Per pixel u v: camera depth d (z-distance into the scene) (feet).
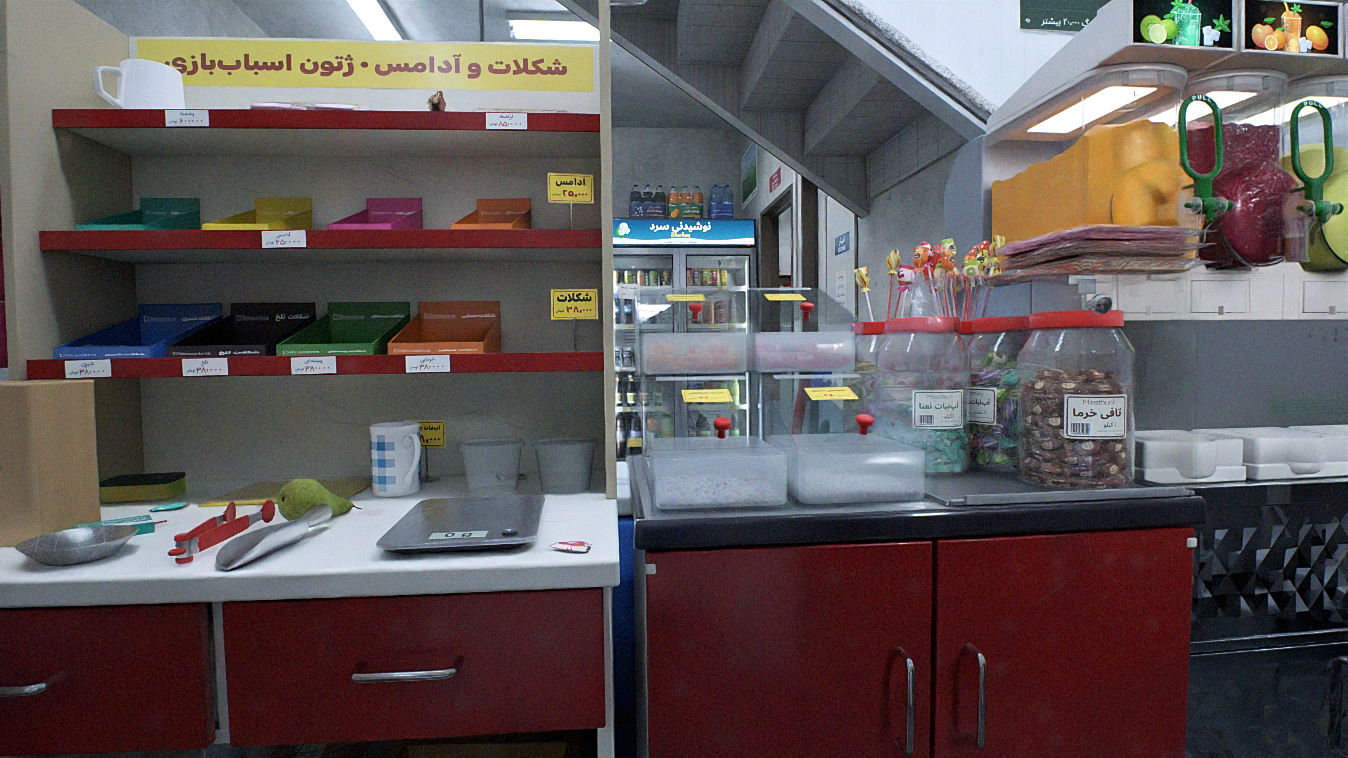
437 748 3.067
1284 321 3.772
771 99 8.160
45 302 3.000
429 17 11.393
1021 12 5.715
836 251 10.828
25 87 2.892
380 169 3.696
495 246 3.163
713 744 2.643
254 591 2.111
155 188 3.586
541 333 3.817
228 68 3.595
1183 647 2.826
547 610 2.243
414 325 3.569
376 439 3.223
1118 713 2.810
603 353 3.135
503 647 2.234
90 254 3.242
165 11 9.040
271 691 2.167
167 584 2.085
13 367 2.855
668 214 16.363
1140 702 2.818
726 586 2.621
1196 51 3.324
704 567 2.610
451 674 2.120
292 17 11.266
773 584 2.639
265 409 3.690
